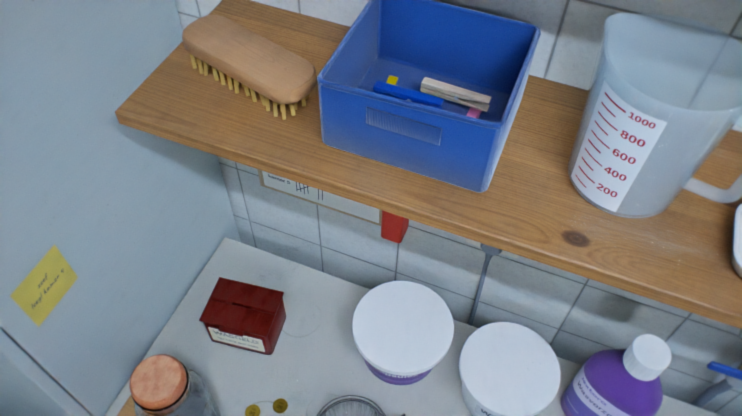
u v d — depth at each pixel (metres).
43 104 0.635
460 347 1.014
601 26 0.599
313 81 0.602
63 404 0.836
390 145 0.561
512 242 0.536
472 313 1.059
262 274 1.090
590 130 0.516
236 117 0.620
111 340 0.897
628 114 0.465
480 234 0.545
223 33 0.632
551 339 1.072
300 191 1.010
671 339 0.940
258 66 0.602
